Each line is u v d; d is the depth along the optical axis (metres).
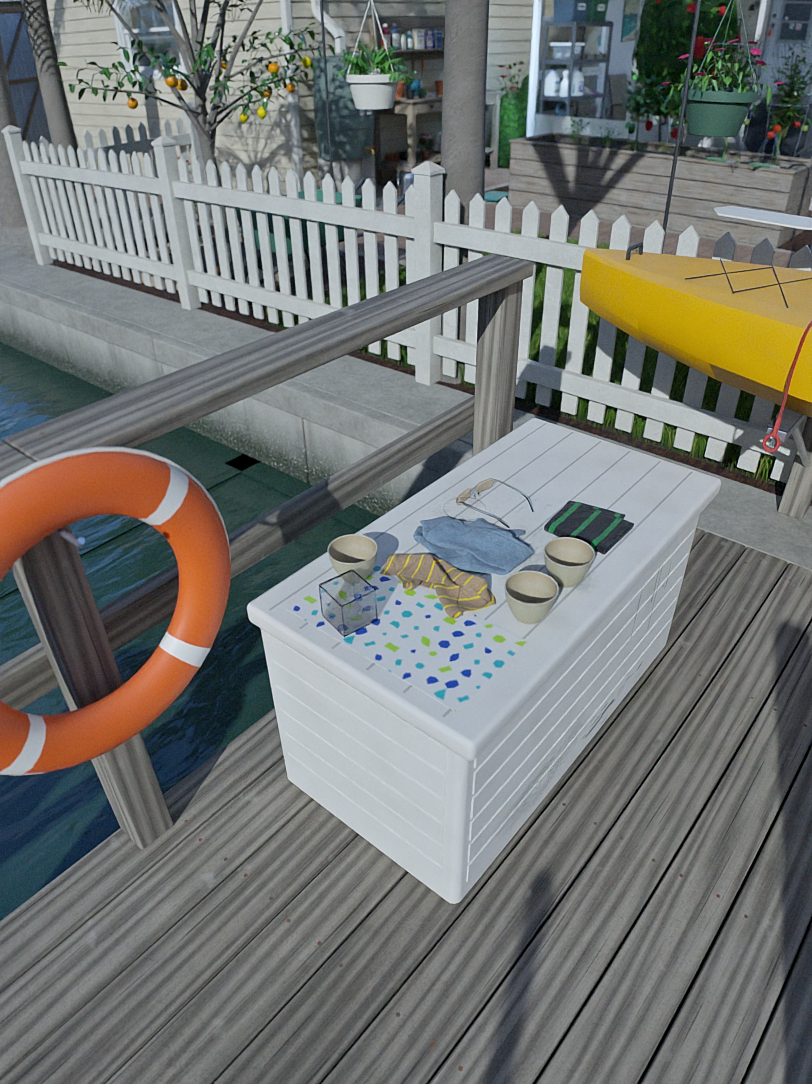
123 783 1.504
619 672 1.814
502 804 1.489
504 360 2.043
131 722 1.320
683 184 6.000
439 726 1.203
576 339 3.064
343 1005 1.363
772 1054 1.270
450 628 1.386
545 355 3.199
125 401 1.263
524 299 3.136
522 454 1.921
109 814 2.348
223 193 3.990
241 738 1.890
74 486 1.062
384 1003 1.372
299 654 1.428
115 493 1.118
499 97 8.332
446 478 1.829
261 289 4.174
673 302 2.020
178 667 1.366
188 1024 1.336
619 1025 1.323
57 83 4.967
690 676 2.037
